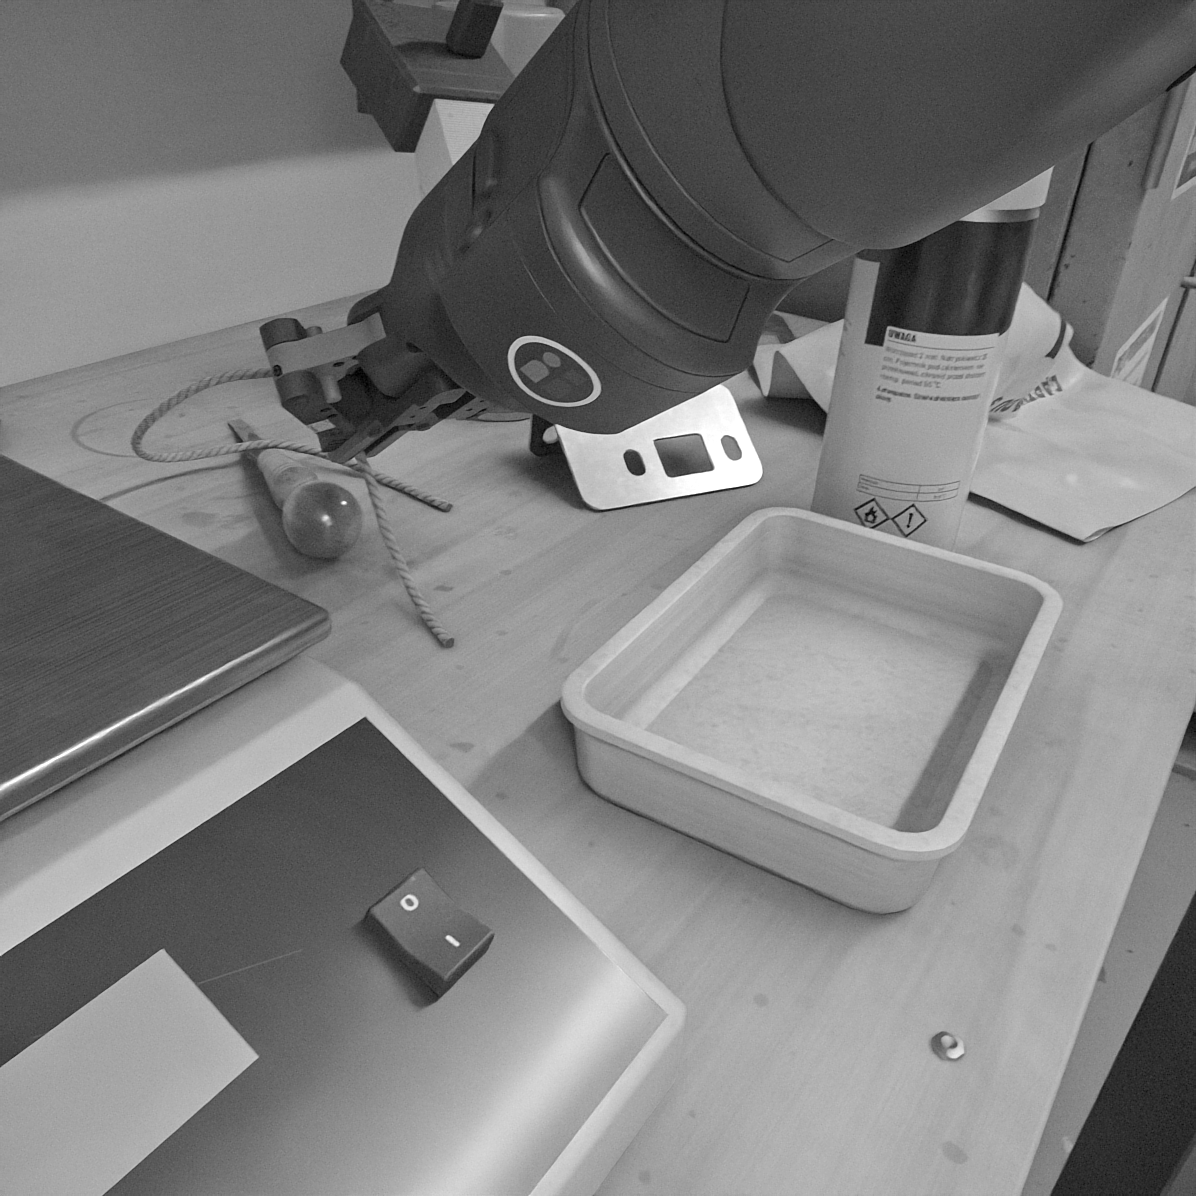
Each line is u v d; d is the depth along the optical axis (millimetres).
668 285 225
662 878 302
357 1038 195
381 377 332
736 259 234
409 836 227
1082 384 686
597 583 442
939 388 417
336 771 230
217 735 228
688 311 228
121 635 228
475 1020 206
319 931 206
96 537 263
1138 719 381
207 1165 173
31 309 594
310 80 694
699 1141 235
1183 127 701
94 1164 167
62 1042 176
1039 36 170
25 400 575
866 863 280
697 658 389
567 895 234
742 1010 265
